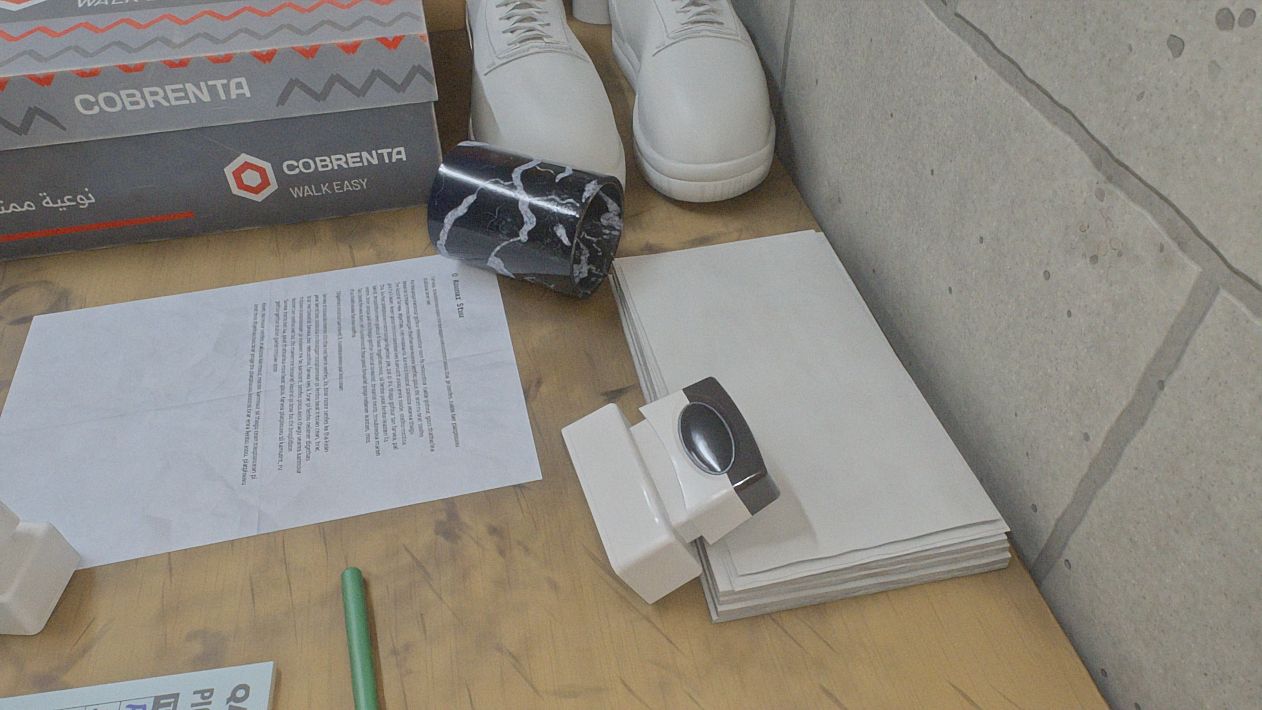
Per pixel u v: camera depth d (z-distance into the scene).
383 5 0.602
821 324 0.537
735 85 0.640
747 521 0.438
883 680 0.403
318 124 0.603
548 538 0.458
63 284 0.606
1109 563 0.389
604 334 0.566
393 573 0.444
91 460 0.497
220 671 0.402
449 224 0.564
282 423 0.515
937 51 0.466
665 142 0.641
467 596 0.435
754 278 0.569
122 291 0.600
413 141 0.627
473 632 0.421
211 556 0.452
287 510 0.472
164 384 0.538
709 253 0.587
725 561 0.424
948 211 0.479
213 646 0.418
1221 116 0.298
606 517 0.415
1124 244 0.352
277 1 0.608
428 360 0.550
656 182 0.661
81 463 0.495
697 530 0.420
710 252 0.588
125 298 0.595
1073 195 0.377
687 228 0.643
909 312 0.540
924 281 0.516
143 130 0.577
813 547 0.426
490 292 0.595
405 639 0.419
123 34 0.574
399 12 0.594
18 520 0.419
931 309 0.513
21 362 0.552
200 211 0.629
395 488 0.481
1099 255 0.367
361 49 0.571
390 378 0.540
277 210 0.641
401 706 0.397
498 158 0.564
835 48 0.589
